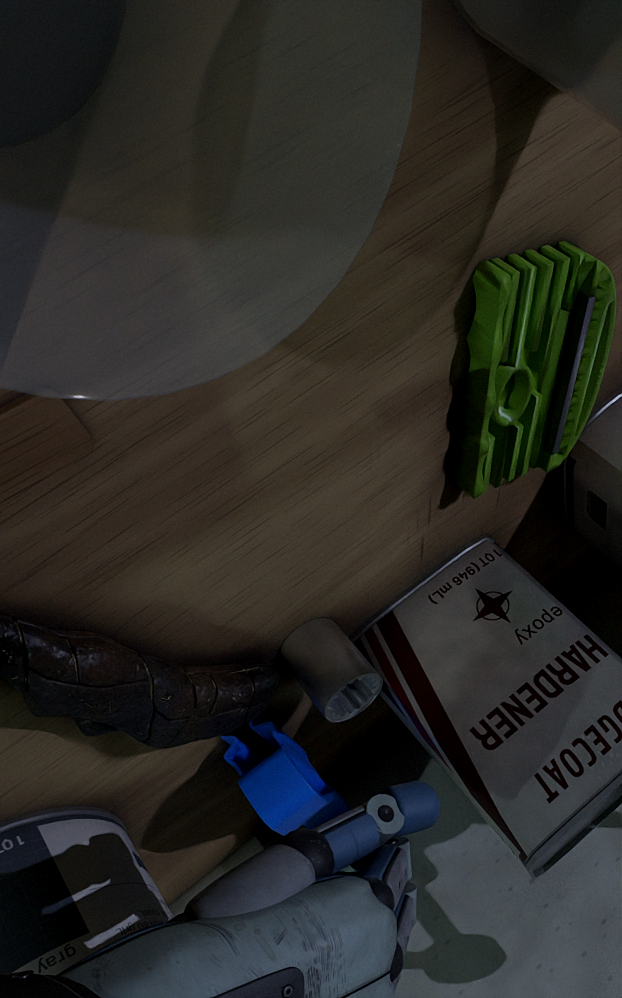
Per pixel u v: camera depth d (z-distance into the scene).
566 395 0.336
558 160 0.263
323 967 0.174
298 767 0.376
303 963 0.170
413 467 0.329
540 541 0.468
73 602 0.256
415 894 0.241
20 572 0.234
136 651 0.286
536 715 0.356
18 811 0.313
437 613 0.390
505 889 0.455
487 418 0.318
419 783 0.236
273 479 0.278
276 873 0.184
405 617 0.391
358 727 0.479
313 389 0.261
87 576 0.252
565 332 0.313
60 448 0.210
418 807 0.228
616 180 0.289
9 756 0.287
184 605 0.293
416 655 0.380
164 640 0.300
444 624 0.386
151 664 0.284
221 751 0.388
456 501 0.372
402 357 0.279
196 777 0.389
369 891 0.193
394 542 0.360
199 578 0.288
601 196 0.290
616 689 0.357
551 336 0.308
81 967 0.150
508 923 0.446
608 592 0.541
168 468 0.243
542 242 0.286
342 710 0.362
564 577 0.535
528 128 0.245
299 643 0.352
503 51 0.220
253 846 0.489
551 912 0.445
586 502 0.422
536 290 0.287
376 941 0.188
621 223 0.309
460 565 0.402
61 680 0.249
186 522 0.264
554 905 0.447
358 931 0.183
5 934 0.282
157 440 0.233
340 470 0.299
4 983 0.128
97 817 0.344
